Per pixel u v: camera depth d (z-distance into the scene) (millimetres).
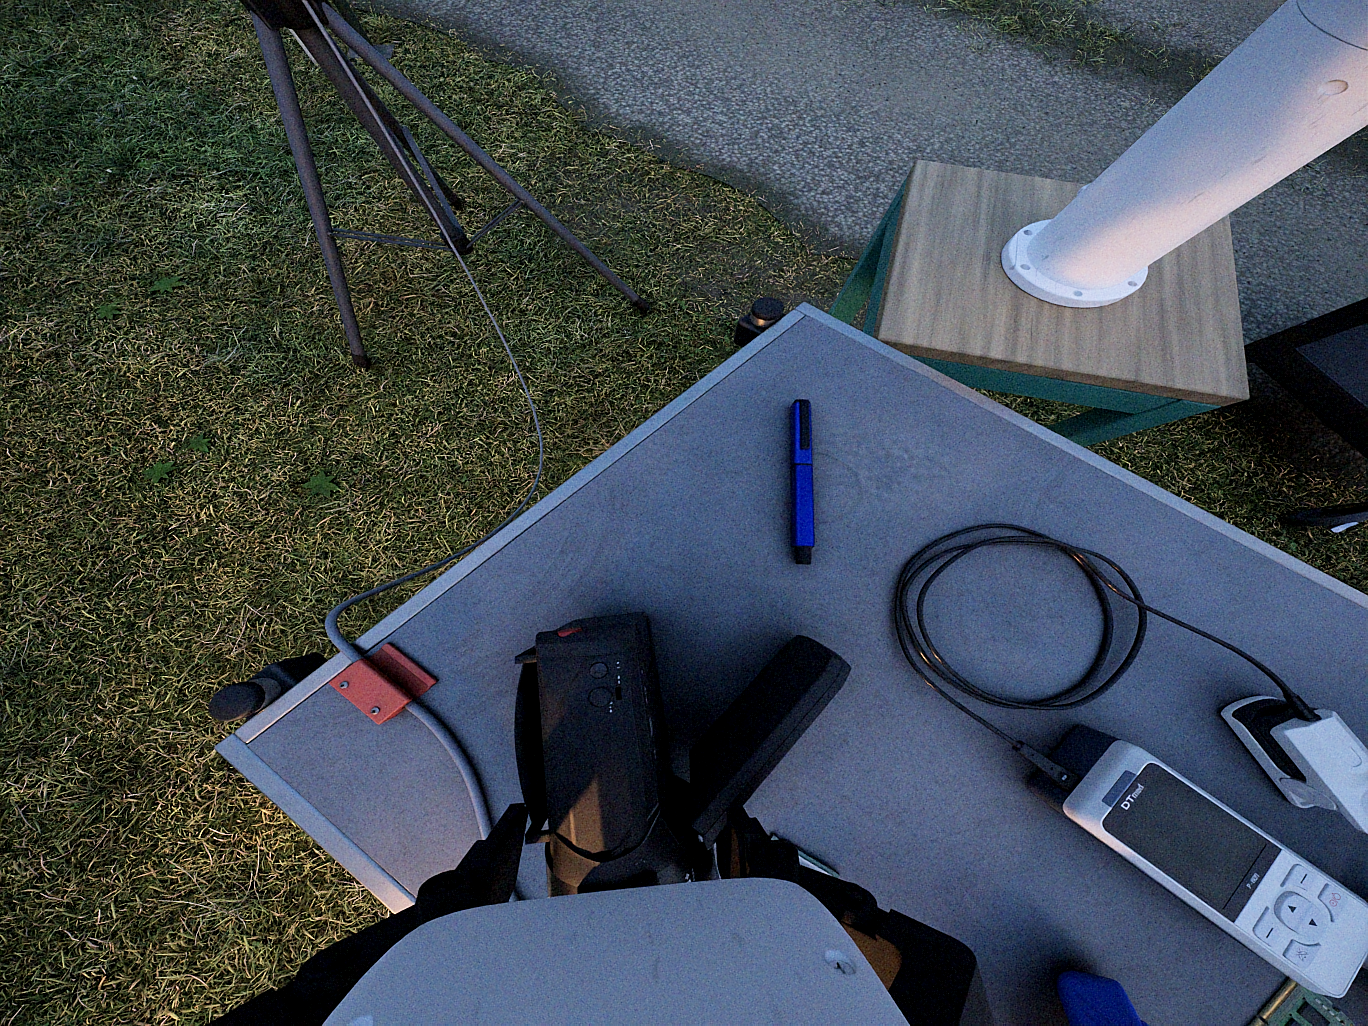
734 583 207
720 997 59
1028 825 179
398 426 869
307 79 1189
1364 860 178
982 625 204
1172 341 311
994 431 236
